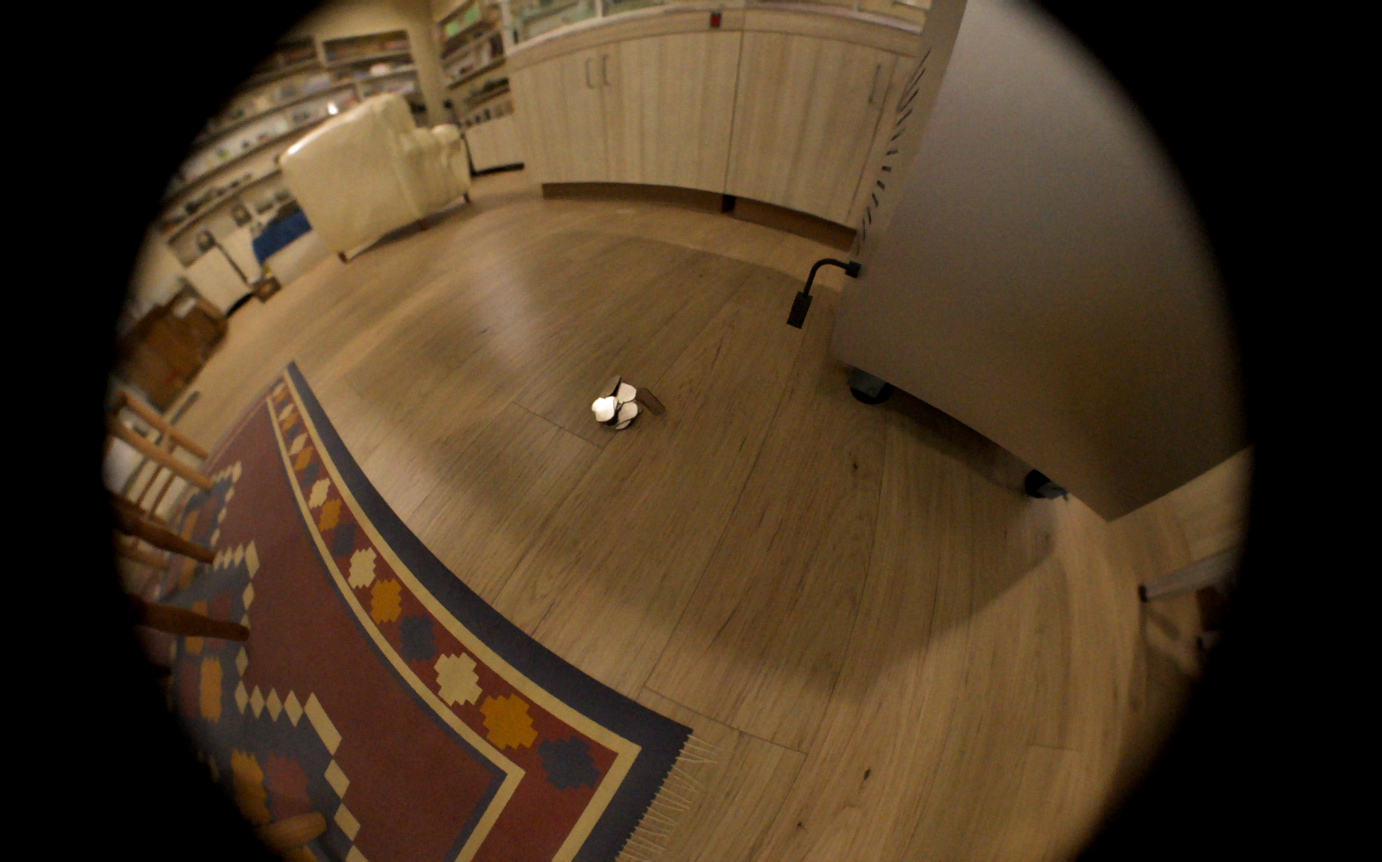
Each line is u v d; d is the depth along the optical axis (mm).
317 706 157
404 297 679
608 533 334
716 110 695
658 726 223
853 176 698
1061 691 181
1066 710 161
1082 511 352
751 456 399
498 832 137
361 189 810
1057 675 196
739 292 649
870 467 397
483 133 2304
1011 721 181
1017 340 206
